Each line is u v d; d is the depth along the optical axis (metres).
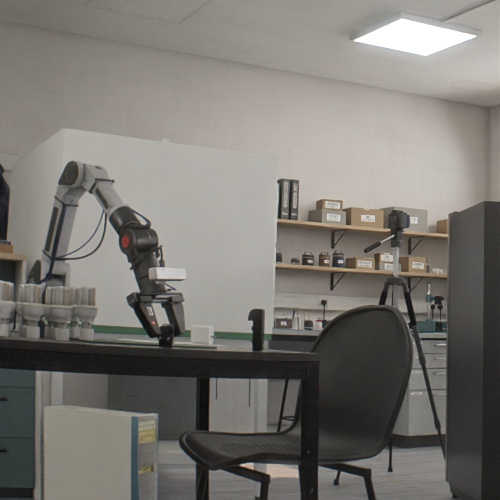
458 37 6.086
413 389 6.346
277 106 6.913
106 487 3.333
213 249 4.178
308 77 7.104
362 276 7.093
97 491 3.335
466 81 7.277
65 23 5.911
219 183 4.248
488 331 4.039
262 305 4.268
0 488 3.493
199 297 4.099
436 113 7.739
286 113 6.947
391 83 7.359
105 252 3.885
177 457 3.914
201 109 6.558
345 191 7.130
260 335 2.092
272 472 4.973
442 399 6.467
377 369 2.465
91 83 6.111
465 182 7.795
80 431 3.397
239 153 4.330
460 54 6.577
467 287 4.311
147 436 3.446
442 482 4.845
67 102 5.992
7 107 5.743
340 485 4.652
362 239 7.147
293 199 6.614
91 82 6.112
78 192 2.199
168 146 4.134
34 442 3.580
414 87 7.471
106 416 3.392
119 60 6.254
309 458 2.031
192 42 6.337
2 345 1.689
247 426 5.609
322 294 6.872
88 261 3.834
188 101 6.509
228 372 1.962
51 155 4.001
